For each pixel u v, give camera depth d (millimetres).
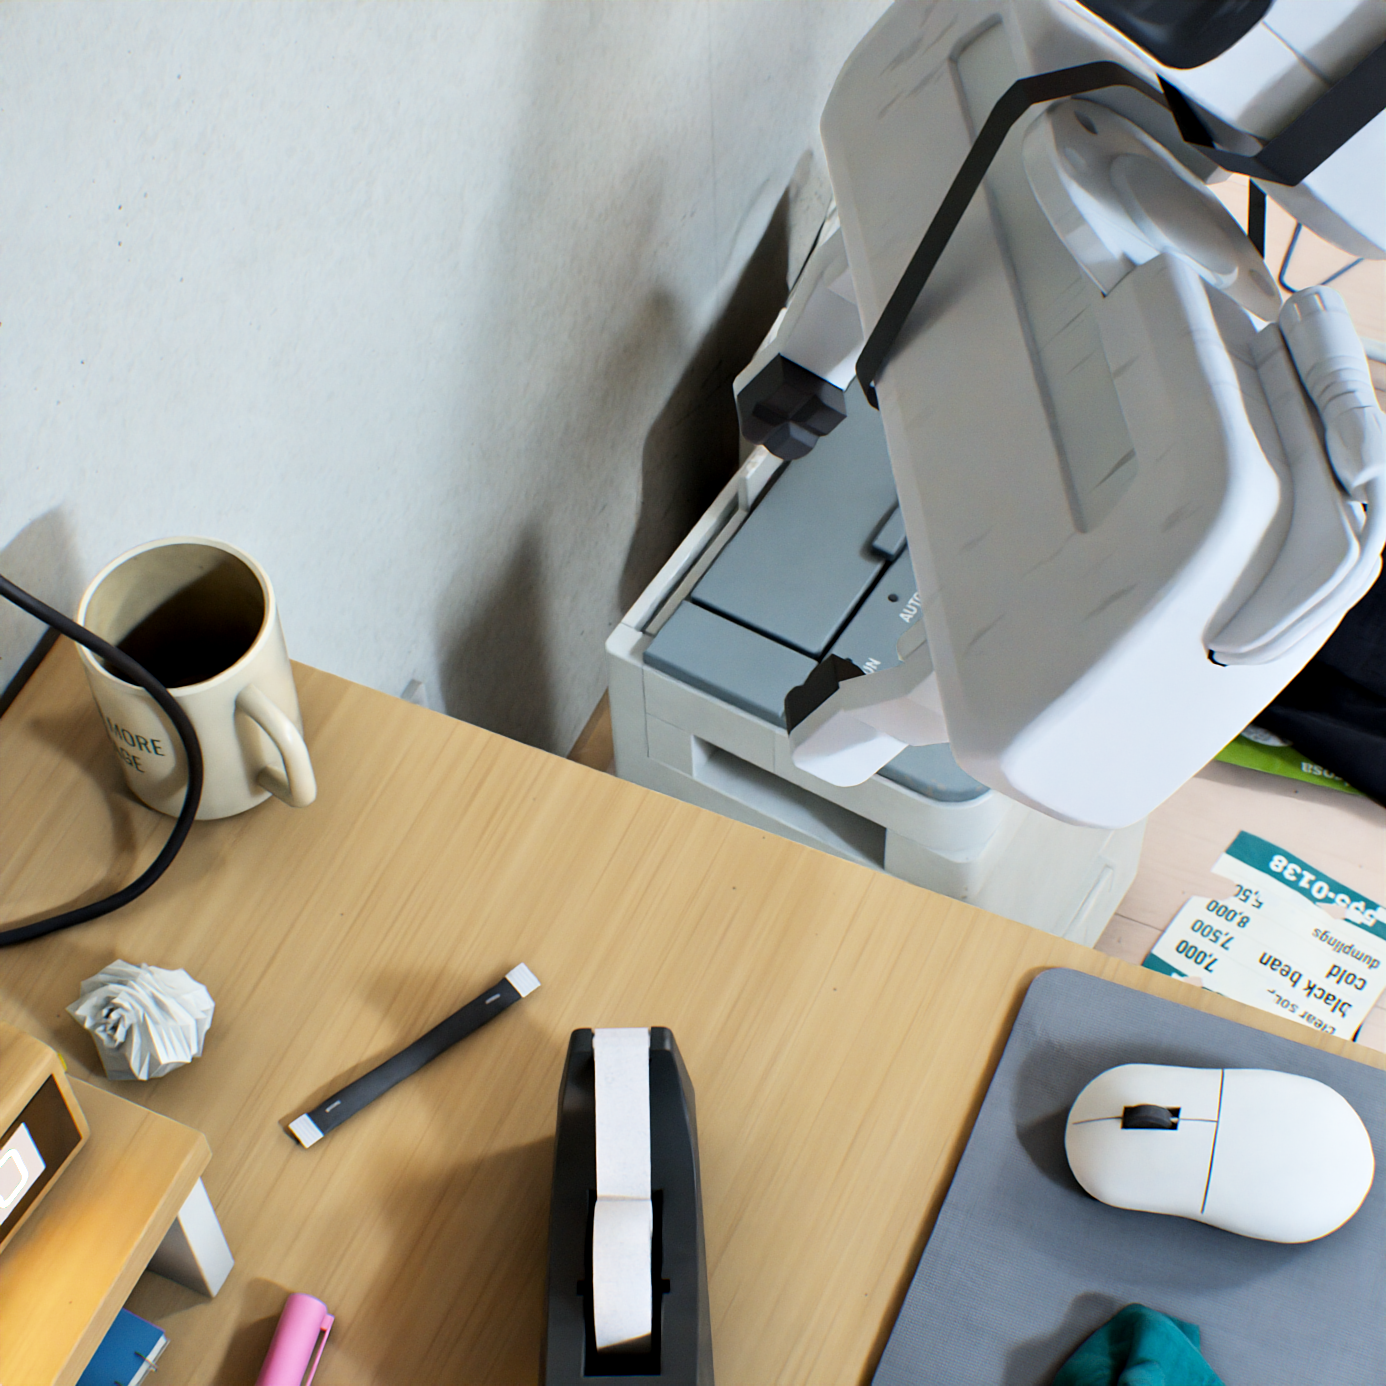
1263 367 467
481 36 1423
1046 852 1591
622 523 1904
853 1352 984
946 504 502
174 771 1095
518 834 1121
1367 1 433
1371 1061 1045
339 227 1343
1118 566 455
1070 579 465
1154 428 462
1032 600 471
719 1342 988
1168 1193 987
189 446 1273
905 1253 1006
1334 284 2287
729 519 1550
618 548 1914
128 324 1182
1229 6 435
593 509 1837
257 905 1105
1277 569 445
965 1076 1049
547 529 1766
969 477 499
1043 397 492
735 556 1496
